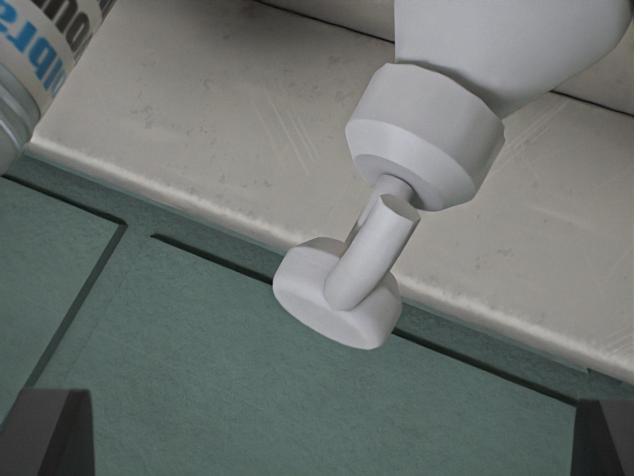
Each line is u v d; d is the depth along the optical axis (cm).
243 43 63.9
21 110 47.1
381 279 33.1
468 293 55.7
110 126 64.0
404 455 56.0
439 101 36.6
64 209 65.6
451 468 55.2
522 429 55.0
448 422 56.0
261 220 59.8
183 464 58.5
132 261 63.7
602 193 55.9
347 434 57.0
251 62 63.3
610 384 55.2
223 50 64.0
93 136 64.1
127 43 65.8
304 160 60.4
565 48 37.7
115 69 65.3
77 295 63.4
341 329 36.6
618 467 14.5
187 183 61.6
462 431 55.7
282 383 58.7
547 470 54.1
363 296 33.9
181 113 63.2
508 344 57.1
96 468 59.5
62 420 15.3
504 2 36.9
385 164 37.2
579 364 54.9
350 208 58.8
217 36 64.5
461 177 36.9
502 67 37.3
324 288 35.5
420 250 57.1
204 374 59.9
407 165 36.7
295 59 62.7
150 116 63.6
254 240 62.2
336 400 57.7
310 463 56.9
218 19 64.9
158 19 65.8
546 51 37.5
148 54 65.2
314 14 63.3
